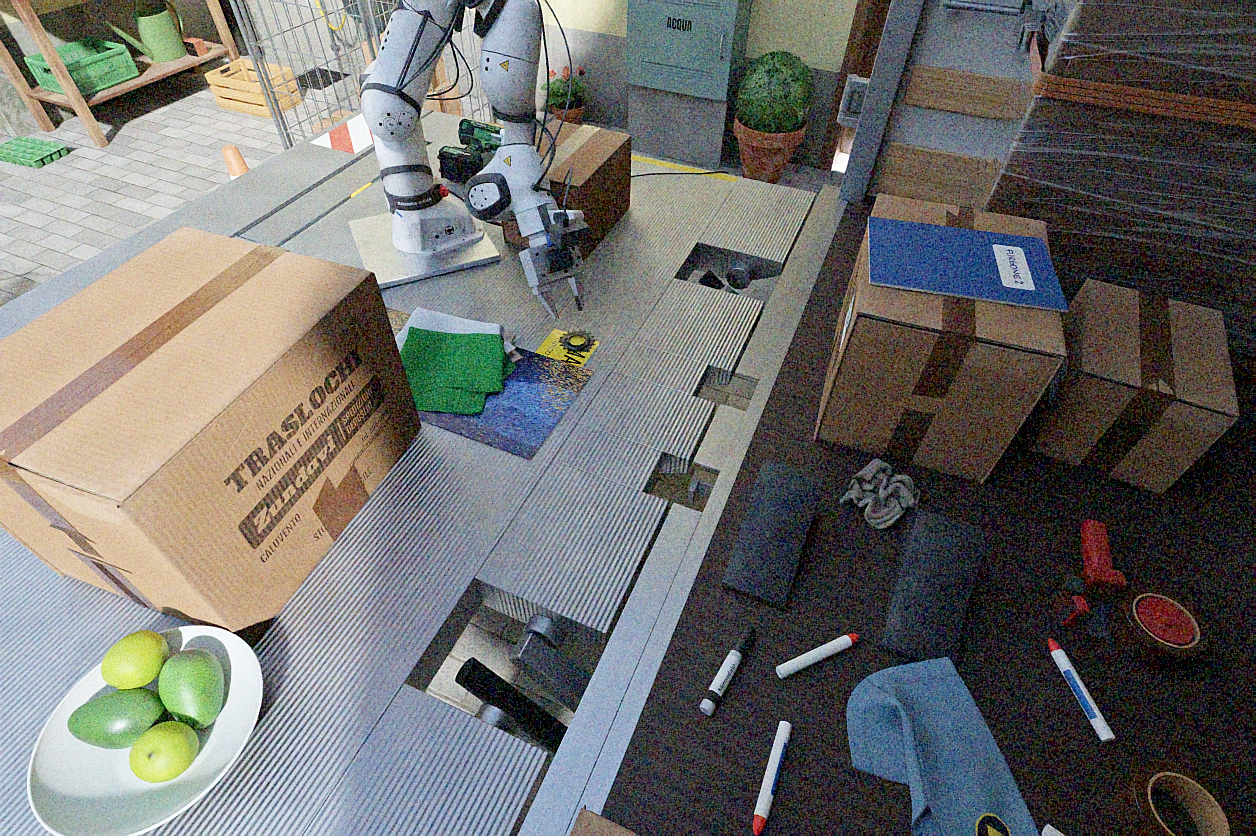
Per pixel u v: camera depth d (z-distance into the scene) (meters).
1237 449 1.243
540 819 0.803
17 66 3.782
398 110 1.322
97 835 0.745
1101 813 0.822
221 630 0.898
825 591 1.022
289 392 0.882
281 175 1.895
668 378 1.345
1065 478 1.186
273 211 1.759
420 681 0.962
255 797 0.815
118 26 4.177
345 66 4.707
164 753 0.781
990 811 0.810
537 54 1.256
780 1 3.372
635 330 1.449
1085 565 1.035
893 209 1.237
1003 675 0.938
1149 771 0.813
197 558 0.806
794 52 3.500
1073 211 1.282
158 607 0.954
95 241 3.173
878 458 1.209
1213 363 1.105
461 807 0.811
